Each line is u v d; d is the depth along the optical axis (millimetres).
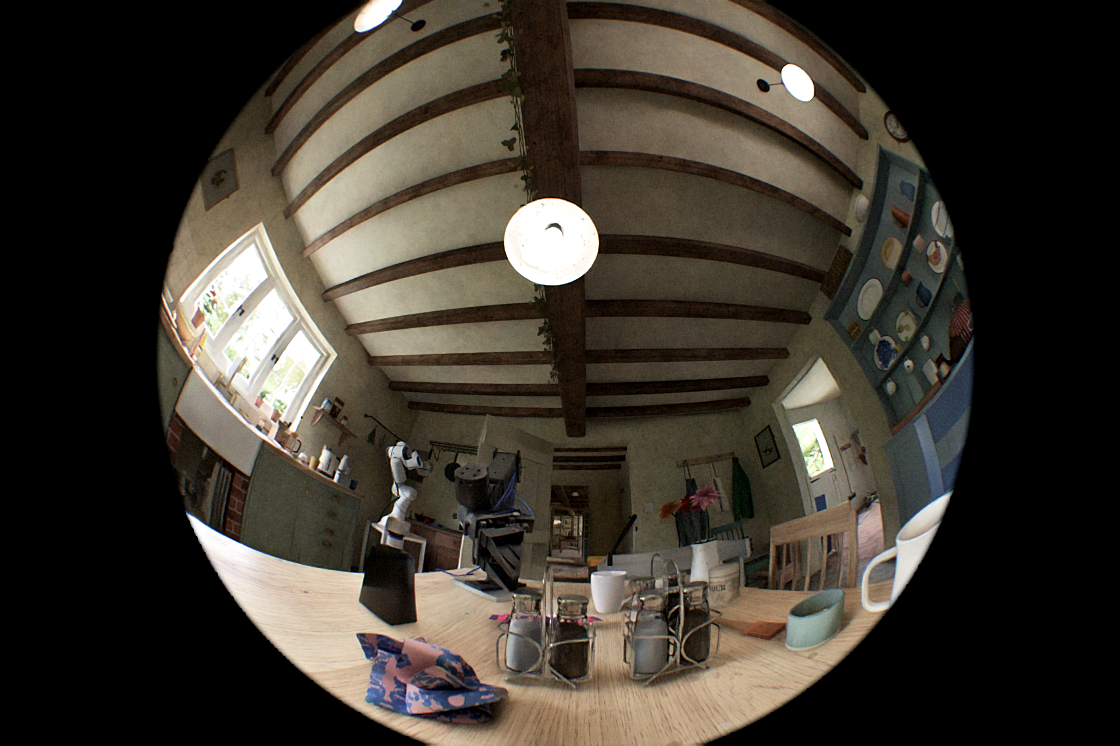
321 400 1341
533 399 2469
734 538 1544
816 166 522
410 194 888
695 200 973
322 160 572
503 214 1113
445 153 814
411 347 1934
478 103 626
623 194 1011
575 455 3769
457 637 144
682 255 1146
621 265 1331
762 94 351
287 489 556
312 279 1183
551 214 714
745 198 886
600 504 3849
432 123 664
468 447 2364
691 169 786
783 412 1828
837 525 192
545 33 265
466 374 2197
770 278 1235
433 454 2487
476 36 286
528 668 87
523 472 2062
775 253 1087
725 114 550
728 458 2161
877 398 530
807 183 645
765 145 598
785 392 1769
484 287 1475
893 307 407
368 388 1995
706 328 1647
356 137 569
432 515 1966
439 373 2211
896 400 390
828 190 592
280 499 471
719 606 208
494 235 1206
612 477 4196
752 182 742
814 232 867
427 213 1065
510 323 1706
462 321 1583
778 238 1003
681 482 2103
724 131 630
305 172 564
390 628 98
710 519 1761
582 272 766
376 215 1009
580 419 2265
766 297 1358
